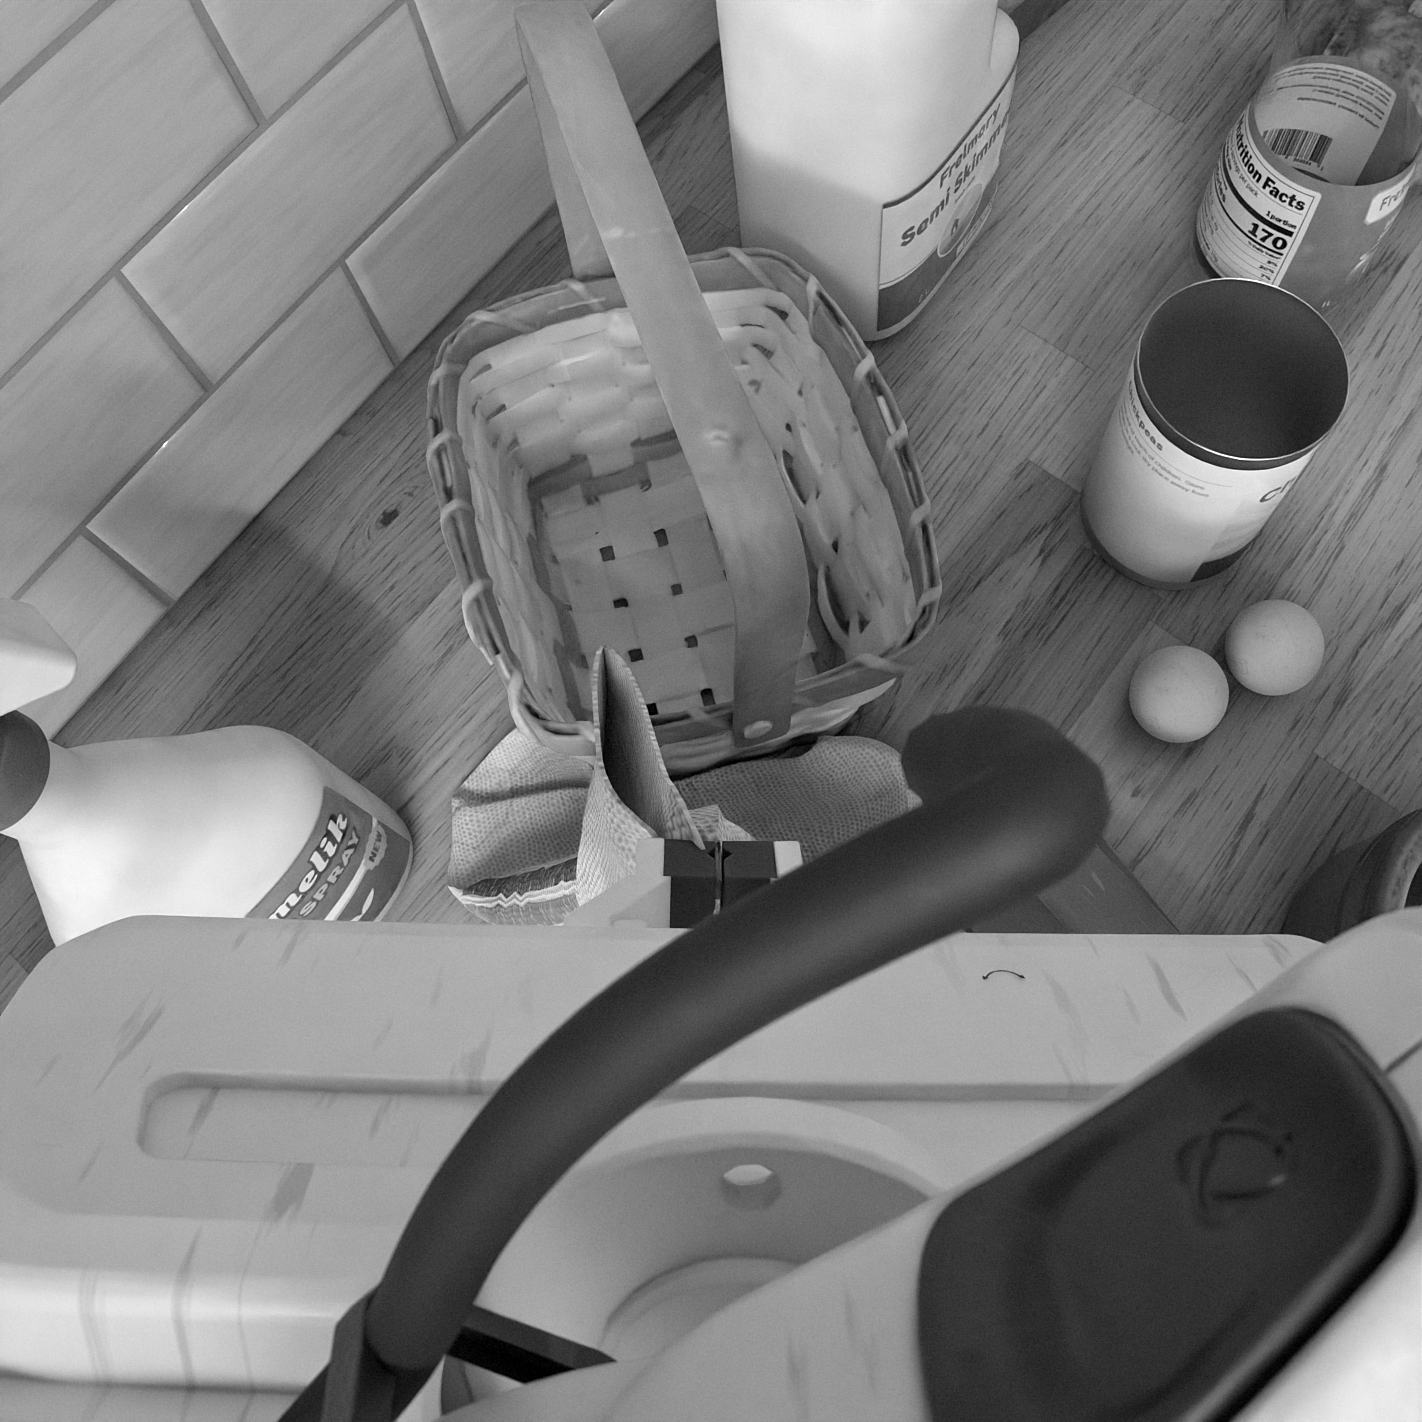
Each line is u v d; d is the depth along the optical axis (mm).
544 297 450
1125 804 492
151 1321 119
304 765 408
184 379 475
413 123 491
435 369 440
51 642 285
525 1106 69
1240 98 594
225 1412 121
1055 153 591
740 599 292
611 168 322
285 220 468
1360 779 488
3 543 448
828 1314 78
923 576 401
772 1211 127
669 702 513
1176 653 474
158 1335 120
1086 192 583
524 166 564
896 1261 79
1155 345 463
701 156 606
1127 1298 67
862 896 60
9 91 350
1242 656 479
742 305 476
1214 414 512
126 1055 151
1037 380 553
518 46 511
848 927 60
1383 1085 66
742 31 427
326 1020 160
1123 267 568
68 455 450
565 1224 127
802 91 435
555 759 490
